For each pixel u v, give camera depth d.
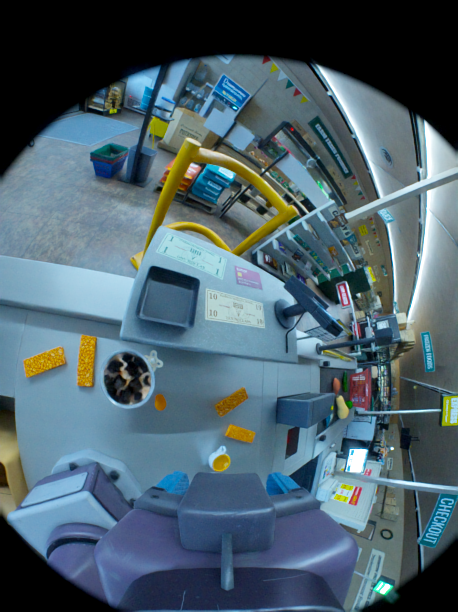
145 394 0.213
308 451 0.738
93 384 0.245
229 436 0.436
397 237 2.726
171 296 0.246
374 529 1.621
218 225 1.698
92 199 0.669
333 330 0.309
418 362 4.022
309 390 0.781
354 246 1.475
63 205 0.479
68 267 0.191
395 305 5.684
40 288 0.146
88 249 0.746
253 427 0.515
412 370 5.226
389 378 11.584
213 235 1.118
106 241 0.849
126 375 0.199
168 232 0.250
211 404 0.435
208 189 1.276
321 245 1.433
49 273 0.158
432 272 1.529
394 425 9.841
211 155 0.370
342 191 3.107
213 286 0.305
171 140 1.017
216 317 0.299
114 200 0.832
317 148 1.992
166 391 0.363
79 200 0.578
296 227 1.434
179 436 0.358
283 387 0.642
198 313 0.277
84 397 0.226
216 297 0.305
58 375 0.190
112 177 0.749
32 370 0.137
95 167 0.516
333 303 4.053
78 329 0.235
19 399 0.107
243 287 0.356
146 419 0.316
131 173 0.789
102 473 0.161
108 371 0.180
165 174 0.958
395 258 4.037
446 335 1.512
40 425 0.132
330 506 0.698
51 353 0.176
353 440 2.948
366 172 1.815
